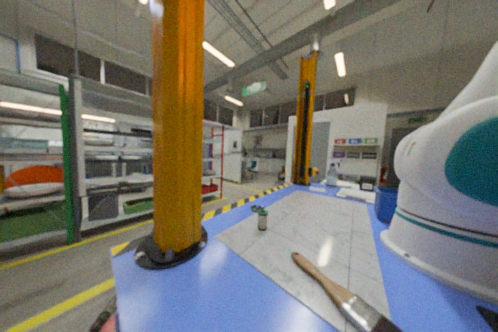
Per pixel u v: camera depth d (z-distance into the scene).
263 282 0.275
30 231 1.292
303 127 1.212
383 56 4.443
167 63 0.296
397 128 4.237
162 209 0.318
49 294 0.951
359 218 0.577
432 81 3.814
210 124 2.916
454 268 0.287
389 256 0.363
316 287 0.267
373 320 0.202
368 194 0.955
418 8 3.946
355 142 3.138
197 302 0.234
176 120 0.306
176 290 0.253
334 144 3.389
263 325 0.206
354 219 0.566
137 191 3.326
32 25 3.100
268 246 0.380
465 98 0.233
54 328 0.775
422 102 3.939
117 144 4.342
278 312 0.224
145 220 1.988
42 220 1.338
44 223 1.348
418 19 3.951
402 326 0.212
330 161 1.141
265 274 0.291
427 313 0.231
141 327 0.198
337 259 0.342
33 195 1.288
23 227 1.263
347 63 5.074
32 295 0.940
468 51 3.439
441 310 0.237
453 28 3.573
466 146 0.200
